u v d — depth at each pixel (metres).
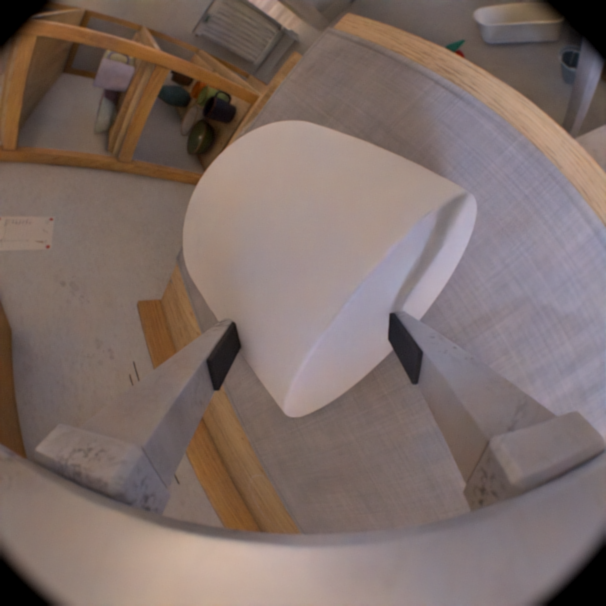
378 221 0.066
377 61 0.168
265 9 1.433
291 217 0.079
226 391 0.345
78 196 0.494
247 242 0.088
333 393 0.138
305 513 0.262
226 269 0.097
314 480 0.249
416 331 0.082
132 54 0.369
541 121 0.100
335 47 0.192
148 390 0.058
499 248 0.135
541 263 0.117
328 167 0.081
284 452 0.277
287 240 0.078
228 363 0.089
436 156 0.154
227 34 1.017
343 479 0.224
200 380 0.070
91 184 0.541
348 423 0.218
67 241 0.423
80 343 0.353
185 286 0.406
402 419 0.185
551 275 0.113
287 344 0.078
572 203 0.097
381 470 0.197
